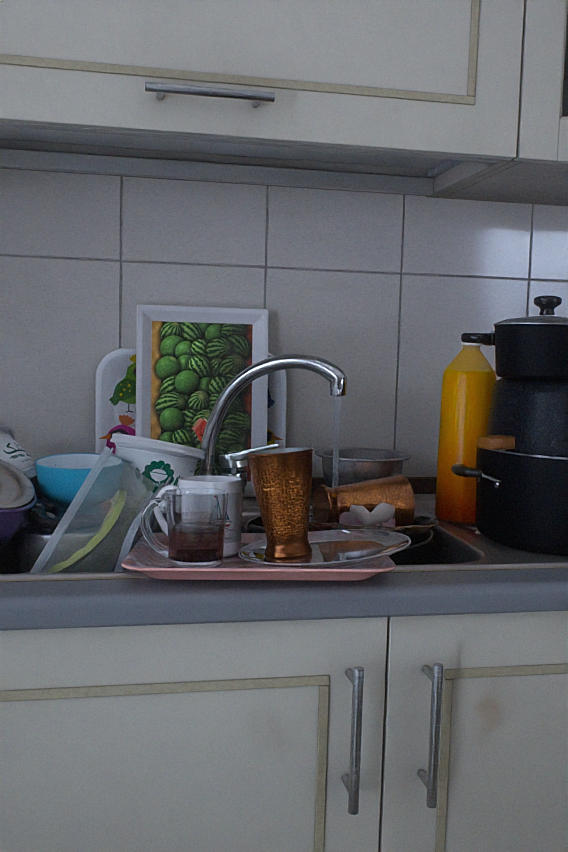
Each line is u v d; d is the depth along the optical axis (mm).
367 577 919
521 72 1189
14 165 1342
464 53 1163
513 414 1150
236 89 1070
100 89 1078
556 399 1107
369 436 1536
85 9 1065
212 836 941
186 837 935
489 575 995
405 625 960
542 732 1007
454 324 1546
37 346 1411
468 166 1324
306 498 981
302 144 1153
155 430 1424
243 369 1452
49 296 1407
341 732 958
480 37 1165
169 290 1443
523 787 1009
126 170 1375
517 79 1181
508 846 1013
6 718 885
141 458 1233
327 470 1386
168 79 1092
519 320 1130
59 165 1355
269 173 1420
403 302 1524
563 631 999
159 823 928
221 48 1101
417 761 979
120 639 900
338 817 967
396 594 934
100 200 1408
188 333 1433
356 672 909
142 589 899
